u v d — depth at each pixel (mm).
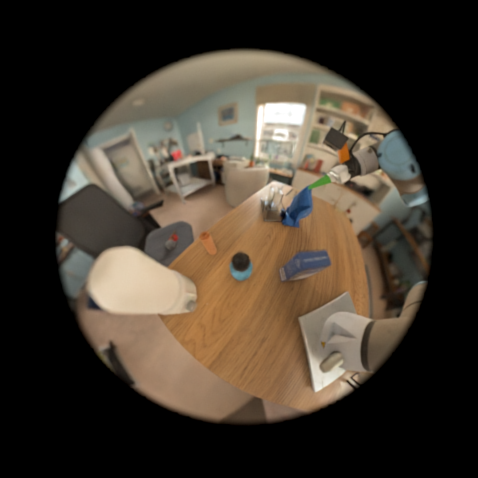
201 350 102
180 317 137
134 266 58
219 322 142
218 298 172
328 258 130
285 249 255
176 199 1958
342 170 117
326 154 947
